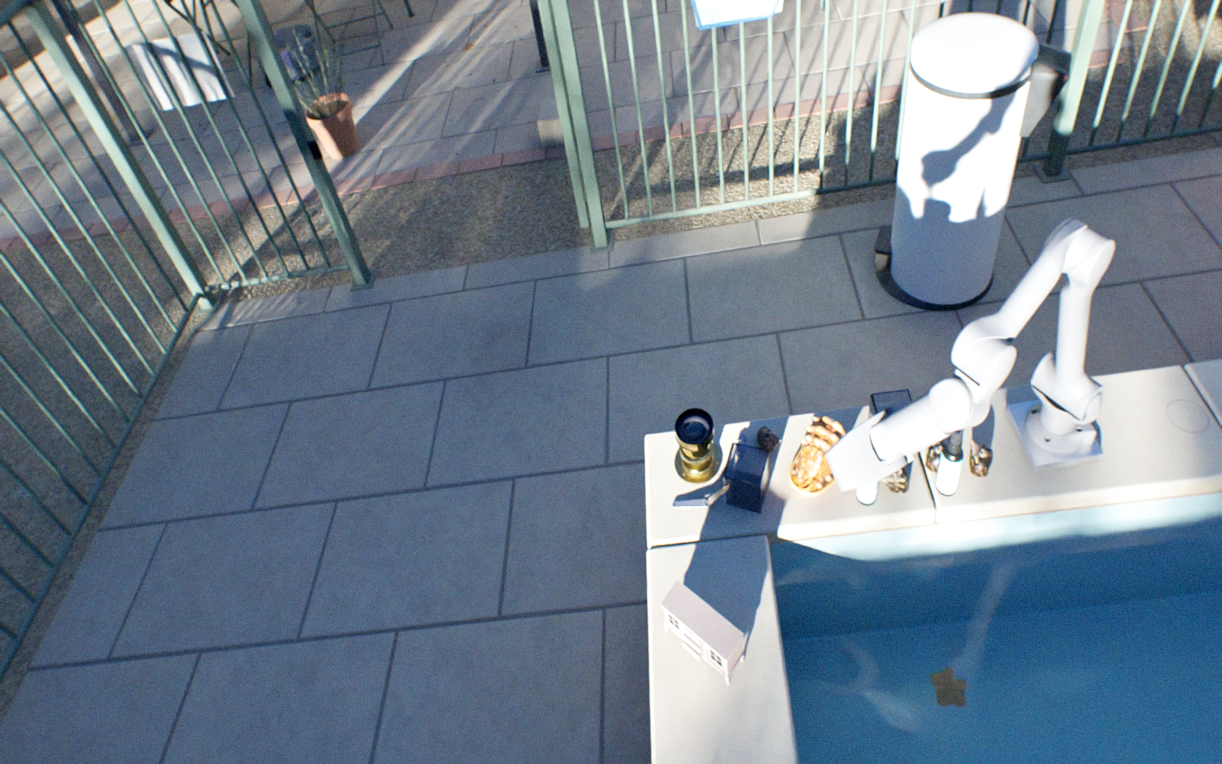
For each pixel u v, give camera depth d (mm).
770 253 2805
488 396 2578
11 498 2647
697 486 1567
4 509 2618
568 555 2141
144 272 3410
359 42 4619
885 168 3013
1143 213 2621
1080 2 3555
